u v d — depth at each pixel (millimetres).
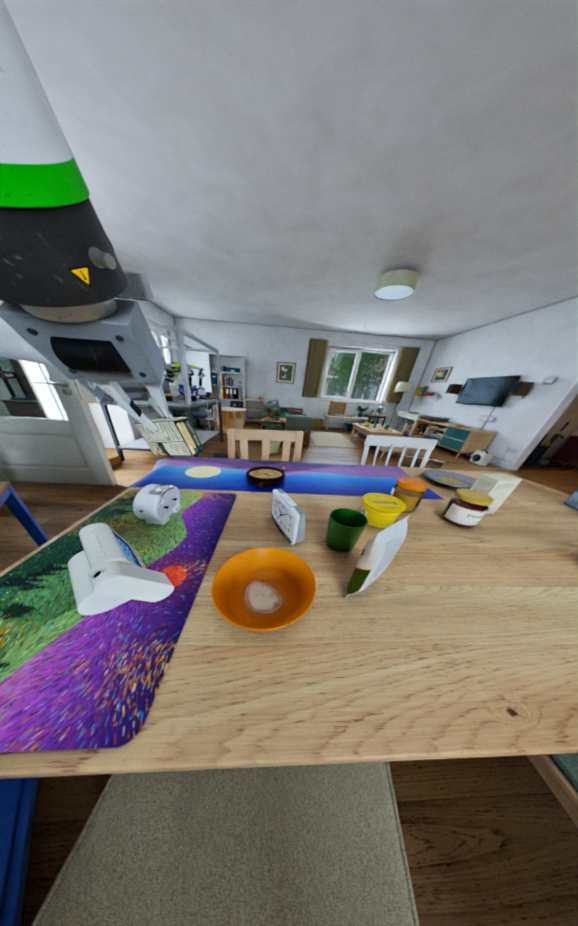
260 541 448
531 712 225
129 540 421
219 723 203
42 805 476
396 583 370
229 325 4629
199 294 3311
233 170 1370
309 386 5252
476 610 332
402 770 553
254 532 475
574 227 1618
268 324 4612
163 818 282
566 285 2382
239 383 5021
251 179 1421
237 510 554
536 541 513
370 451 3693
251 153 1263
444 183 1358
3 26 84
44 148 104
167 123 1145
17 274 129
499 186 1353
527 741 206
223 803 295
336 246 2012
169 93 1025
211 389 5029
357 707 220
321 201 1548
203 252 2246
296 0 757
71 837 445
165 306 3949
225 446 3379
